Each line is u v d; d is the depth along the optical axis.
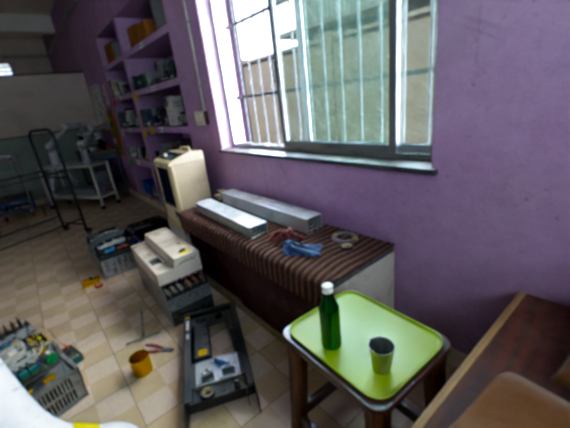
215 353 1.782
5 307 2.513
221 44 2.405
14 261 3.372
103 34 4.306
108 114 5.021
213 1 2.305
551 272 1.101
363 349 1.001
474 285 1.327
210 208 2.186
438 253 1.409
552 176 1.019
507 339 0.976
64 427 0.388
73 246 3.580
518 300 1.132
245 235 1.844
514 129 1.058
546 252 1.094
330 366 0.943
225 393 1.445
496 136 1.104
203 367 1.586
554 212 1.043
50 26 6.421
